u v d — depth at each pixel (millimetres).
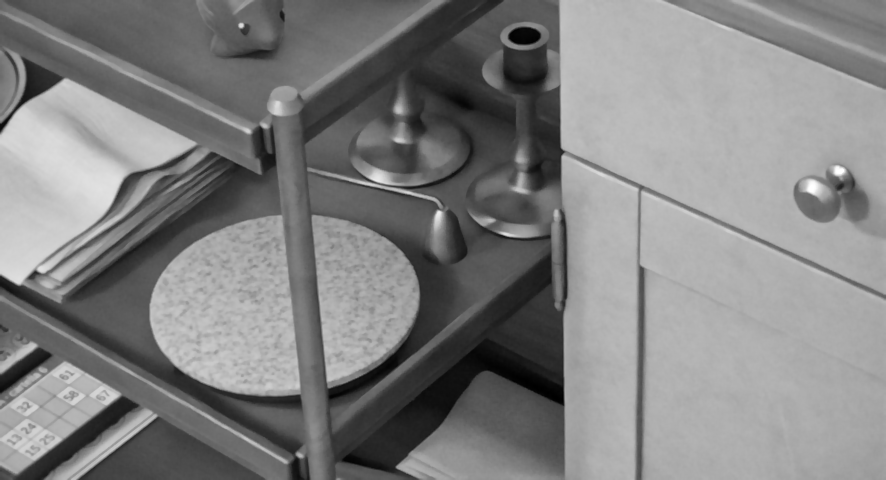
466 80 1928
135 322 1751
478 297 1757
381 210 1840
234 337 1692
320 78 1509
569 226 1547
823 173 1375
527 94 1741
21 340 2148
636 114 1451
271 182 1872
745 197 1427
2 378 2085
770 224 1425
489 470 1996
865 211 1369
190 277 1744
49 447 2026
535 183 1816
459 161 1873
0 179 1812
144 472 2018
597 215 1523
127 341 1736
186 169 1834
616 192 1500
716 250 1468
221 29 1506
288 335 1691
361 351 1675
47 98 1853
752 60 1366
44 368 2102
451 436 2029
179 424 1680
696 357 1542
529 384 2078
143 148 1828
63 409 2061
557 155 1884
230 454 1655
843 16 1327
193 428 1660
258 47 1500
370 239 1769
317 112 1467
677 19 1387
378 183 1807
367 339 1685
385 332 1689
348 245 1765
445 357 1698
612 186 1500
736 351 1514
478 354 2104
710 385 1547
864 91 1323
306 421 1575
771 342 1488
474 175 1869
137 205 1805
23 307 1735
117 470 2021
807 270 1426
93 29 1561
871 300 1404
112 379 1698
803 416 1504
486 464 2002
